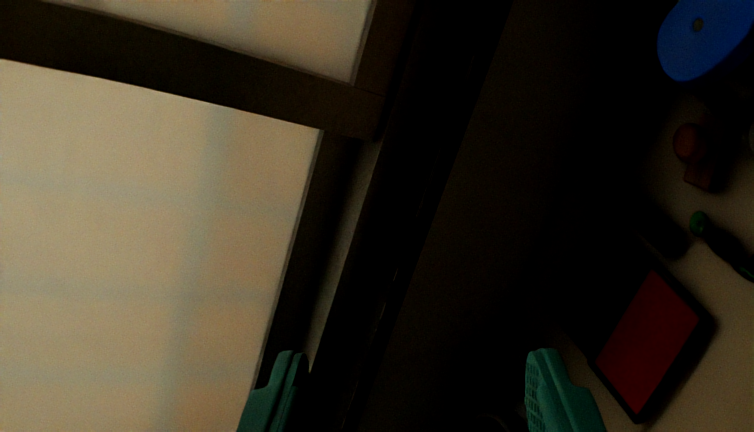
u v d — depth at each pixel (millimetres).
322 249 536
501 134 480
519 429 492
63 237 417
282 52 402
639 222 451
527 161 513
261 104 403
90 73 338
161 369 520
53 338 450
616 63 512
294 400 168
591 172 498
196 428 577
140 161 421
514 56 447
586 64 492
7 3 295
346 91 432
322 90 422
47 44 317
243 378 577
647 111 456
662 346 432
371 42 423
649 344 443
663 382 436
